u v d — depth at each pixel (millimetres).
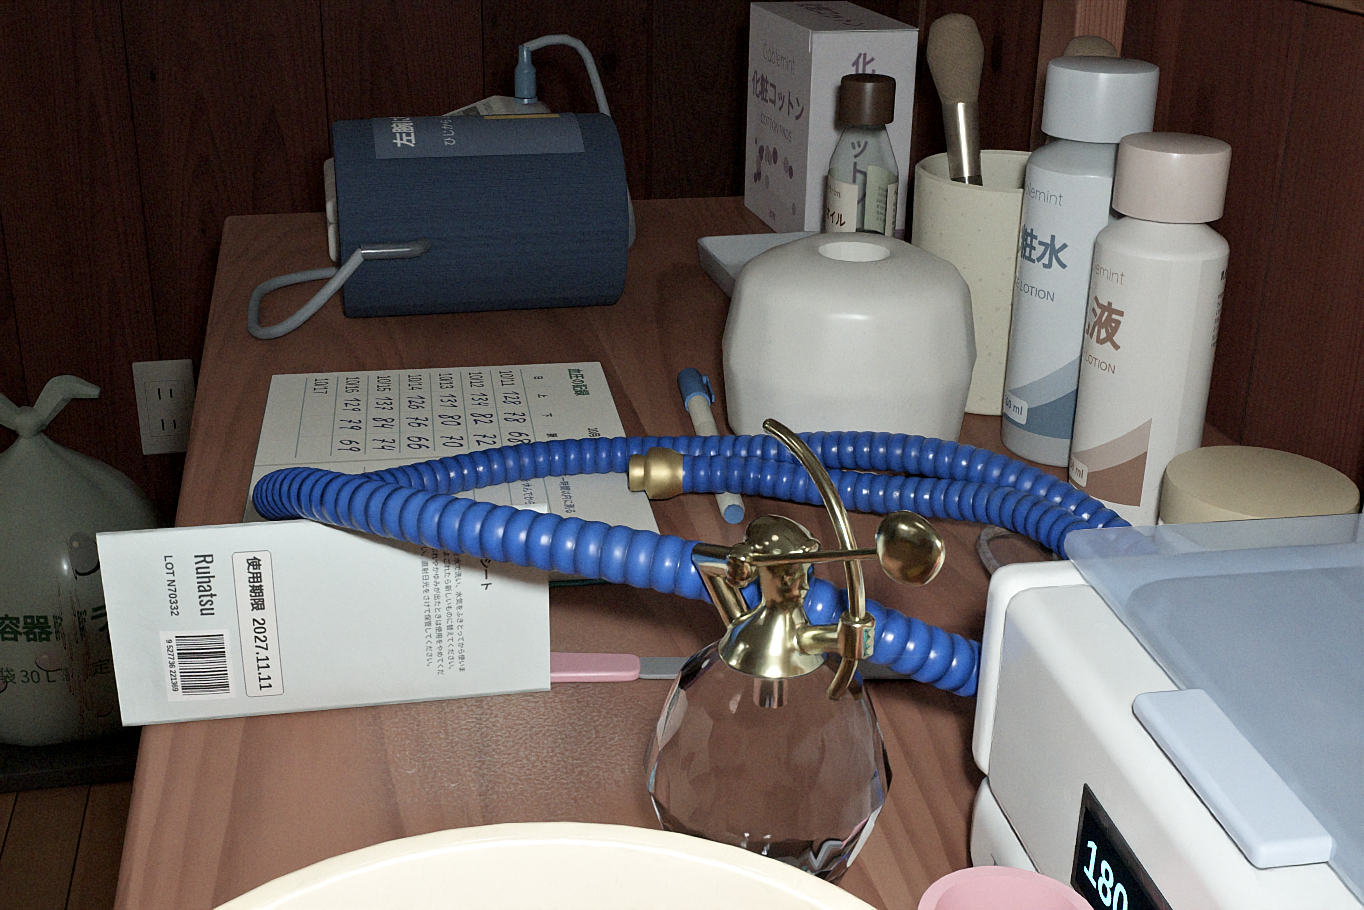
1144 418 576
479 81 1897
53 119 1812
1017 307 647
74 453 1768
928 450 576
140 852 413
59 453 1751
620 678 492
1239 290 701
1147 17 762
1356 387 624
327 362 757
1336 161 627
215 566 449
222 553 449
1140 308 562
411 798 437
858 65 901
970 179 717
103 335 1916
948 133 717
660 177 1934
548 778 447
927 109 1049
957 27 703
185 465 648
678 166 1934
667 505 615
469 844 213
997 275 679
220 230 1899
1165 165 546
